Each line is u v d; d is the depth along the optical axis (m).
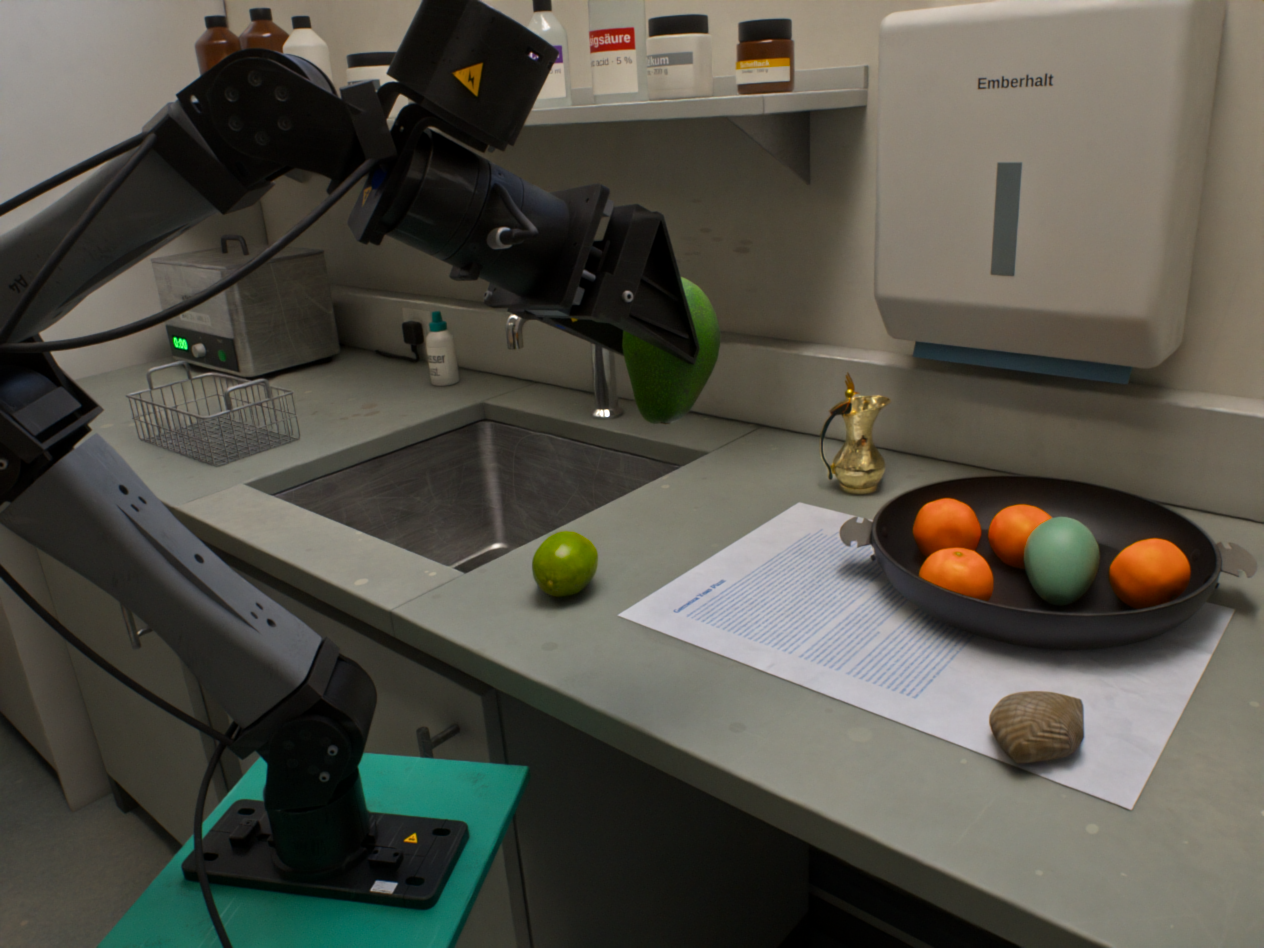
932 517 0.864
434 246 0.525
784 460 1.173
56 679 1.929
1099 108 0.846
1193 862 0.538
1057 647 0.727
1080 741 0.618
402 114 0.516
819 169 1.188
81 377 1.859
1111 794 0.593
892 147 0.982
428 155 0.502
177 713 0.586
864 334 1.217
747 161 1.251
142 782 1.772
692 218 1.337
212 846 0.679
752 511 1.036
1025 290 0.938
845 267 1.206
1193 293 0.959
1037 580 0.794
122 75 1.811
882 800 0.604
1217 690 0.686
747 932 1.376
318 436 1.377
